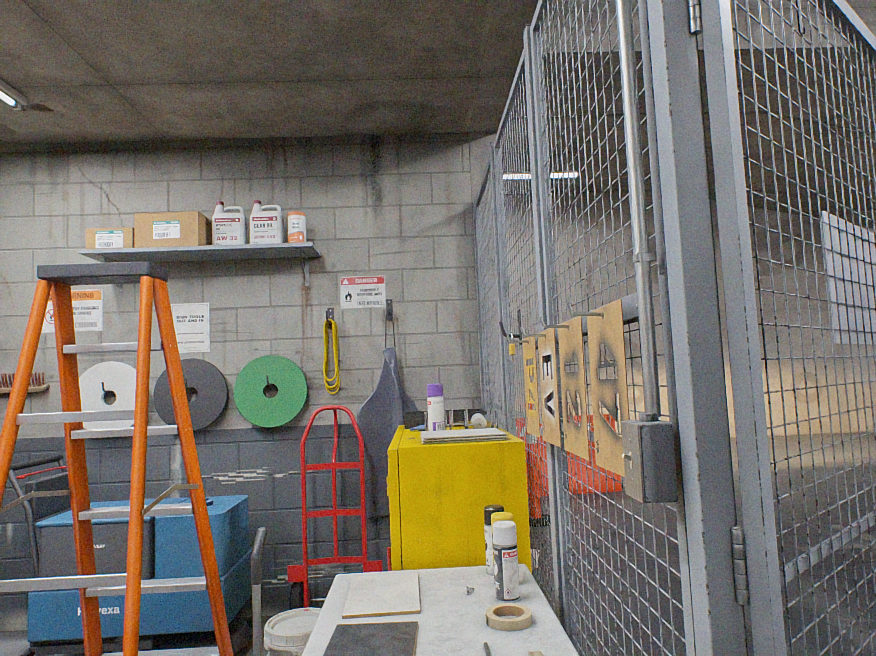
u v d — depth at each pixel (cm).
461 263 365.6
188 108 325.3
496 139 264.5
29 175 359.7
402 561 191.6
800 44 580.0
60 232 357.6
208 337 355.5
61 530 278.3
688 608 88.5
